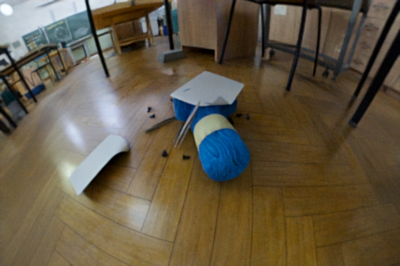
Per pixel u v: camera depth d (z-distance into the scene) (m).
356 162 0.226
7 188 0.201
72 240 0.153
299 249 0.140
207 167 0.208
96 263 0.134
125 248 0.162
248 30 0.813
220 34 0.728
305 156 0.268
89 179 0.221
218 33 0.716
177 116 0.338
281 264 0.131
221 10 0.622
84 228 0.176
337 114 0.381
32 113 0.692
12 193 0.193
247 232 0.178
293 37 1.432
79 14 3.035
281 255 0.141
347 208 0.159
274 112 0.396
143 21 4.538
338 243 0.123
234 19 0.702
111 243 0.165
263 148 0.297
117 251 0.157
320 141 0.295
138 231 0.186
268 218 0.189
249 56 0.974
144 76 0.725
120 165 0.286
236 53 0.889
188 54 1.079
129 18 2.085
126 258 0.150
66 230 0.164
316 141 0.296
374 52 0.292
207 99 0.299
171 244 0.172
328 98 0.473
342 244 0.119
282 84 0.558
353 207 0.155
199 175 0.262
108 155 0.270
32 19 1.989
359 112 0.285
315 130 0.327
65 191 0.228
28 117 0.648
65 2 2.435
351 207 0.157
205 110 0.277
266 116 0.383
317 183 0.215
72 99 0.664
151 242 0.174
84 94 0.680
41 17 2.172
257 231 0.177
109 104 0.515
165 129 0.366
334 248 0.120
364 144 0.261
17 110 0.674
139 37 1.732
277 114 0.388
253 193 0.225
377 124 0.323
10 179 0.228
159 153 0.307
